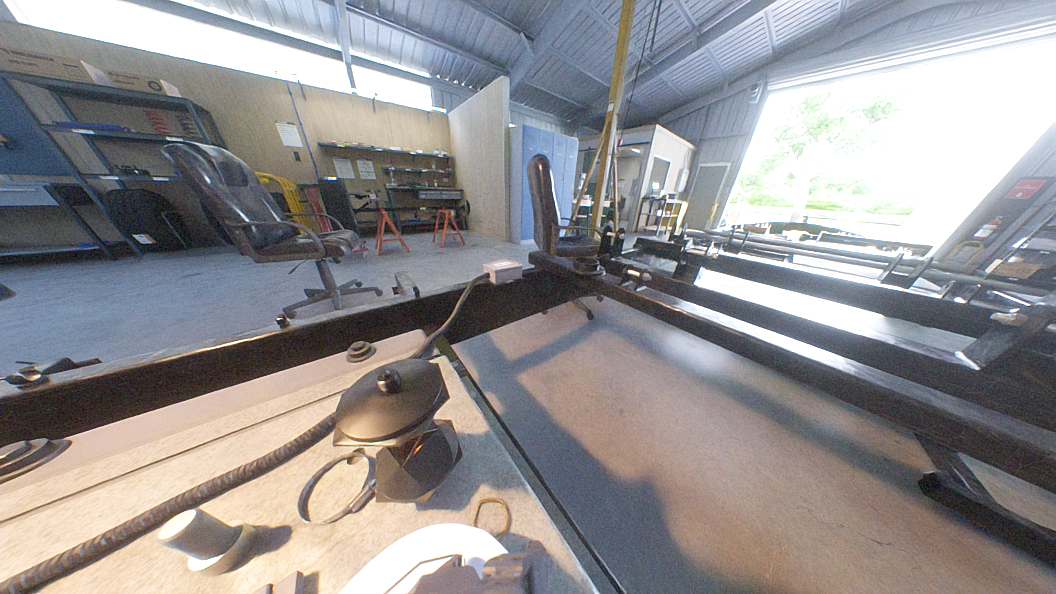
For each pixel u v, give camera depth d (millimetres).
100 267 2230
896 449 803
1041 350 703
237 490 209
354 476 228
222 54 2749
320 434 261
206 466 225
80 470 217
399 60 3814
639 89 5477
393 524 196
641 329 1543
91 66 2036
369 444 139
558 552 186
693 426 882
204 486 198
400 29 3209
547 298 936
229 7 2607
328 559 173
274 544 178
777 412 949
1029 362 400
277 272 2266
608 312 1751
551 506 275
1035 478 221
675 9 3439
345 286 1796
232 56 2802
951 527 595
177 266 2335
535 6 3181
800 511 630
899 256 905
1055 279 3058
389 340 455
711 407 968
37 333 1202
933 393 284
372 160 4018
